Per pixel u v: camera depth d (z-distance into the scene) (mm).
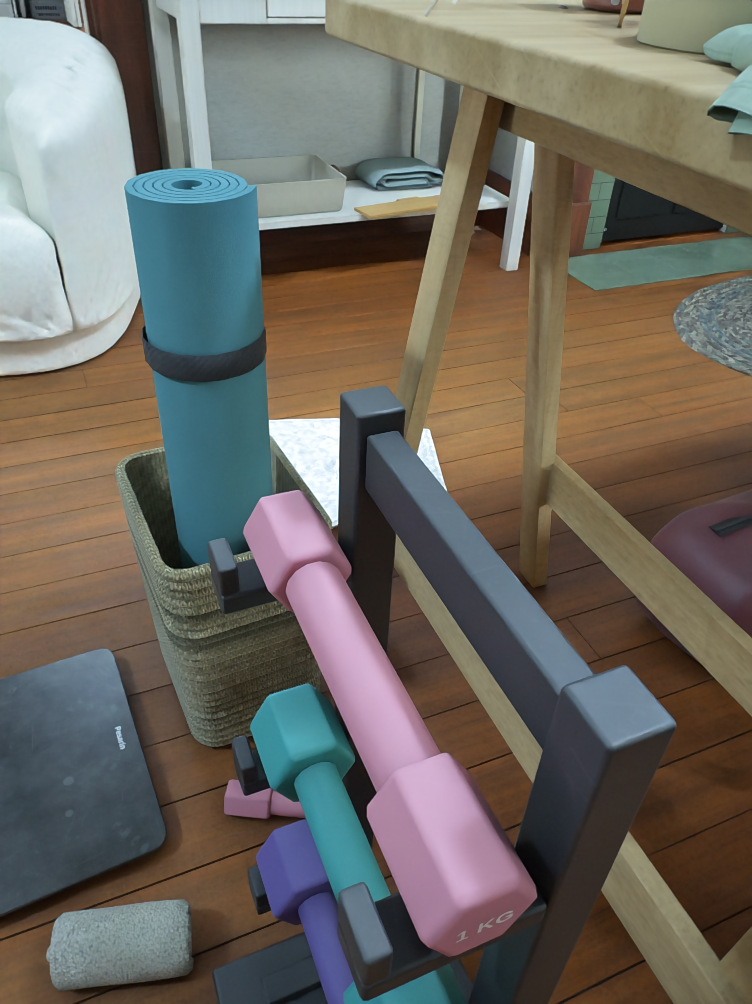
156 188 597
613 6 609
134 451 1394
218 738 886
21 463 1350
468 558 275
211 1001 695
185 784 866
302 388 1605
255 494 760
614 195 2319
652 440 1494
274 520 353
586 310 1994
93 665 967
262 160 2087
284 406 1543
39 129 1386
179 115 1941
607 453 1451
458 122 720
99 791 829
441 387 1632
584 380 1682
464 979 699
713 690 1004
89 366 1645
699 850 828
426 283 799
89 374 1617
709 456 1456
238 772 469
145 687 972
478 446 1452
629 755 207
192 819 833
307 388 1605
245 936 740
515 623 250
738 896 790
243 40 1964
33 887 745
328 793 418
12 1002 688
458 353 1764
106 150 1536
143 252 607
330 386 1616
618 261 2288
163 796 853
